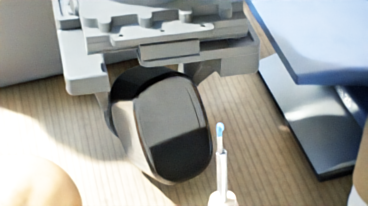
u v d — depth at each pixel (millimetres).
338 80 506
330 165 541
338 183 542
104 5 449
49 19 591
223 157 385
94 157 570
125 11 443
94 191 548
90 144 579
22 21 587
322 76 501
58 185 475
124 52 628
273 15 540
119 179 555
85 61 450
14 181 466
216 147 571
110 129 565
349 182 542
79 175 559
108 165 564
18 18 585
